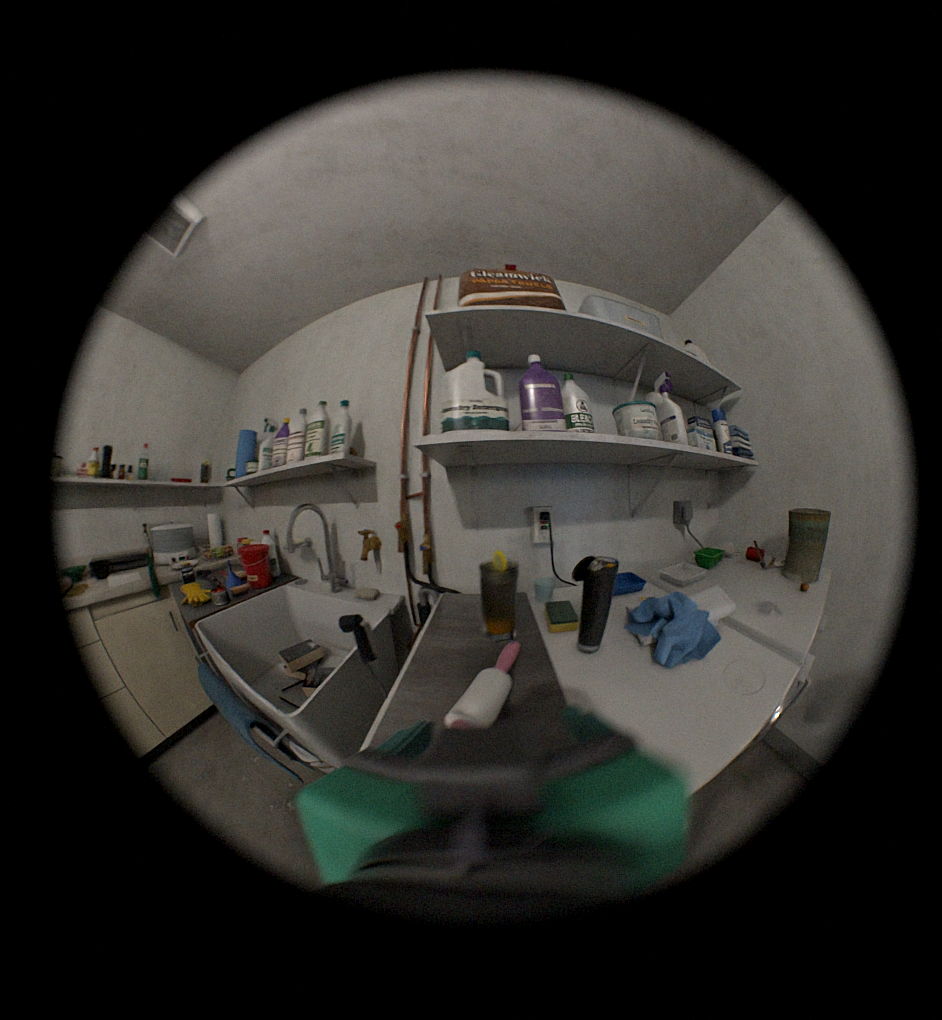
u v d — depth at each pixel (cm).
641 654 23.4
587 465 67.5
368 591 63.2
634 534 67.3
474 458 55.9
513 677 25.3
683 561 66.6
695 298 36.4
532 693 21.2
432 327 43.5
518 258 54.2
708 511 65.4
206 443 55.0
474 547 68.7
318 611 57.8
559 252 46.5
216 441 64.8
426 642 35.1
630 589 46.8
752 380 28.6
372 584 69.8
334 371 69.3
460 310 38.0
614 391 66.7
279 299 38.5
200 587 25.2
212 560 45.1
